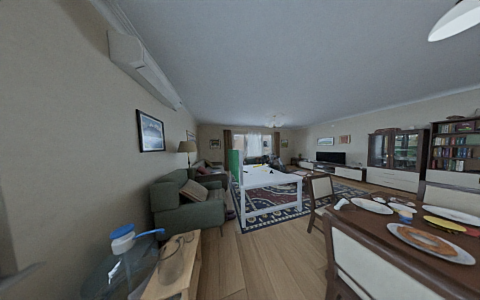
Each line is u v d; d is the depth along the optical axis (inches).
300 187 57.55
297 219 53.17
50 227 16.33
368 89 65.83
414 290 10.88
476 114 58.69
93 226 21.82
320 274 30.20
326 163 142.61
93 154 22.46
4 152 13.10
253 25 30.22
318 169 148.06
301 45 36.44
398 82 58.99
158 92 43.11
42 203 15.71
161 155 49.51
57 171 17.32
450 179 65.37
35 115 15.48
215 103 82.72
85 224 20.56
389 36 33.92
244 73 49.75
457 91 67.50
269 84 58.82
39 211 15.41
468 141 61.89
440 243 17.26
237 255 35.92
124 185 29.43
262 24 30.01
